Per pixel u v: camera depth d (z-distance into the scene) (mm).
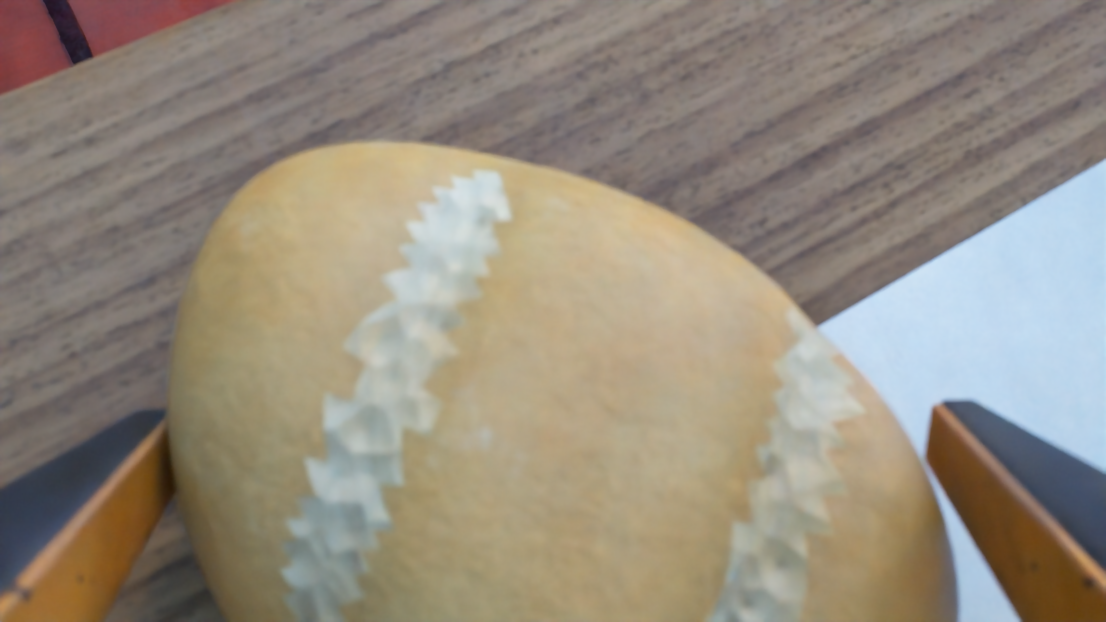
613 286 94
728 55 147
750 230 144
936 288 145
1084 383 146
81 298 132
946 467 106
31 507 89
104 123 135
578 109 143
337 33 141
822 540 94
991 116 150
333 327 92
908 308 145
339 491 93
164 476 106
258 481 92
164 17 1045
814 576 94
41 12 1031
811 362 102
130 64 137
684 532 89
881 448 97
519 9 144
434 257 99
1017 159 150
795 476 97
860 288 144
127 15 1040
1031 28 153
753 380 94
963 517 102
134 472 98
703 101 146
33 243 132
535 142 142
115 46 1035
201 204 135
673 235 100
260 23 140
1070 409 145
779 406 96
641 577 87
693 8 147
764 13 149
